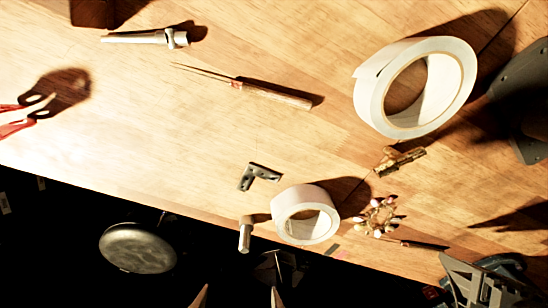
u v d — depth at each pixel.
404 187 0.334
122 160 0.296
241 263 1.949
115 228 0.721
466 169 0.315
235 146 0.286
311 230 0.350
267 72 0.232
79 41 0.213
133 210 1.473
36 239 0.971
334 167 0.309
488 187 0.336
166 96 0.246
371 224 0.385
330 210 0.297
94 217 1.567
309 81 0.239
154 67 0.228
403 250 0.434
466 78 0.197
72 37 0.211
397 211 0.366
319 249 0.427
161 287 2.195
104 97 0.245
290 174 0.315
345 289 2.275
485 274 0.273
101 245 0.747
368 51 0.222
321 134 0.277
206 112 0.258
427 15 0.205
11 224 0.806
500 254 0.443
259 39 0.214
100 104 0.250
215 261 1.923
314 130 0.274
